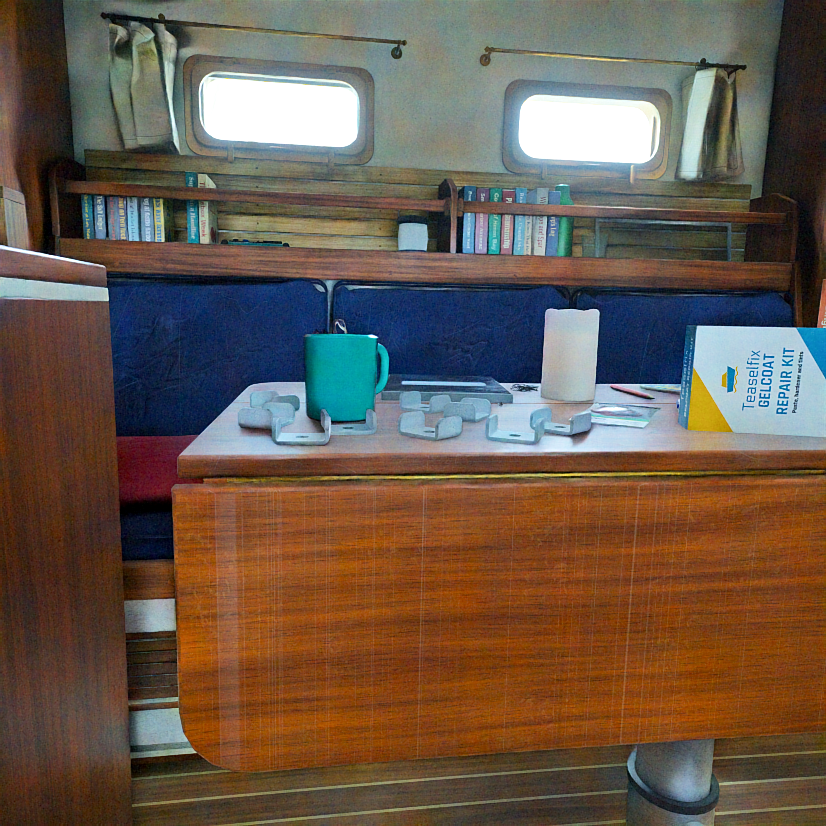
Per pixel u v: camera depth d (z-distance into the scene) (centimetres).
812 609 59.8
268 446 56.0
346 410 68.2
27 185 148.1
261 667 53.4
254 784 115.1
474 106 187.6
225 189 163.9
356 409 68.7
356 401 68.5
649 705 59.1
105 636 87.8
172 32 174.0
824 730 62.1
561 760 122.8
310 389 69.0
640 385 108.6
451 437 61.7
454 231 171.6
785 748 128.4
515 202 177.0
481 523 54.0
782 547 58.3
